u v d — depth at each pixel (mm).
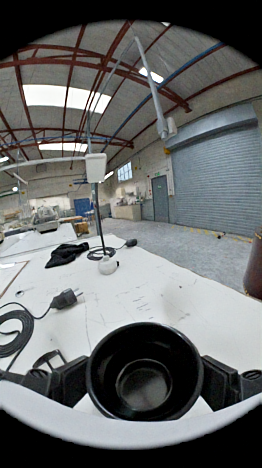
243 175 1969
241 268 1223
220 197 2713
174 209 4442
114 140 5464
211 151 2505
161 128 321
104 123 3933
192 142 2905
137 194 6218
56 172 7128
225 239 2351
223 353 80
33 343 109
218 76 958
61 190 7609
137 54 896
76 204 7974
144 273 307
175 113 2914
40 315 169
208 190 2988
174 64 1047
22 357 80
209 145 2488
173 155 3728
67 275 321
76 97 2274
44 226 1023
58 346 116
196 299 189
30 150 4628
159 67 1236
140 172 5716
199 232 3159
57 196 9942
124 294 236
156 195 5166
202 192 3184
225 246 1997
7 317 139
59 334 137
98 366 54
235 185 2242
